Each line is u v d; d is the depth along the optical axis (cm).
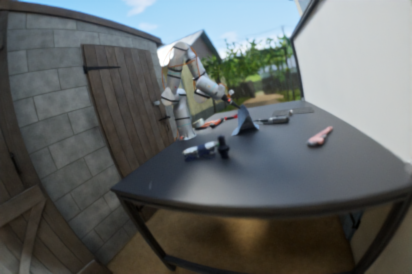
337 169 39.2
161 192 56.8
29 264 36.1
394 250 23.3
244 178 52.9
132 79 158.7
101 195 113.5
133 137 155.4
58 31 77.7
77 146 100.4
